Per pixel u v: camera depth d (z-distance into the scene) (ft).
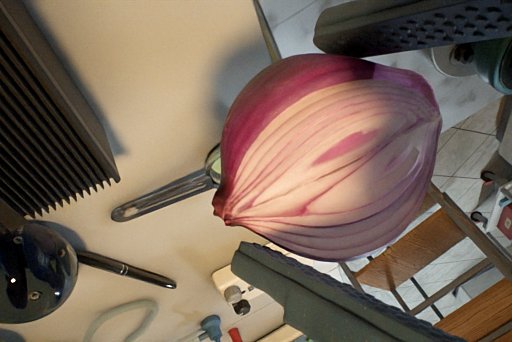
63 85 0.741
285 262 0.416
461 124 7.317
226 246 1.553
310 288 0.366
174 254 1.461
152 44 0.888
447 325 5.281
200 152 1.163
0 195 0.802
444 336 0.289
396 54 1.424
